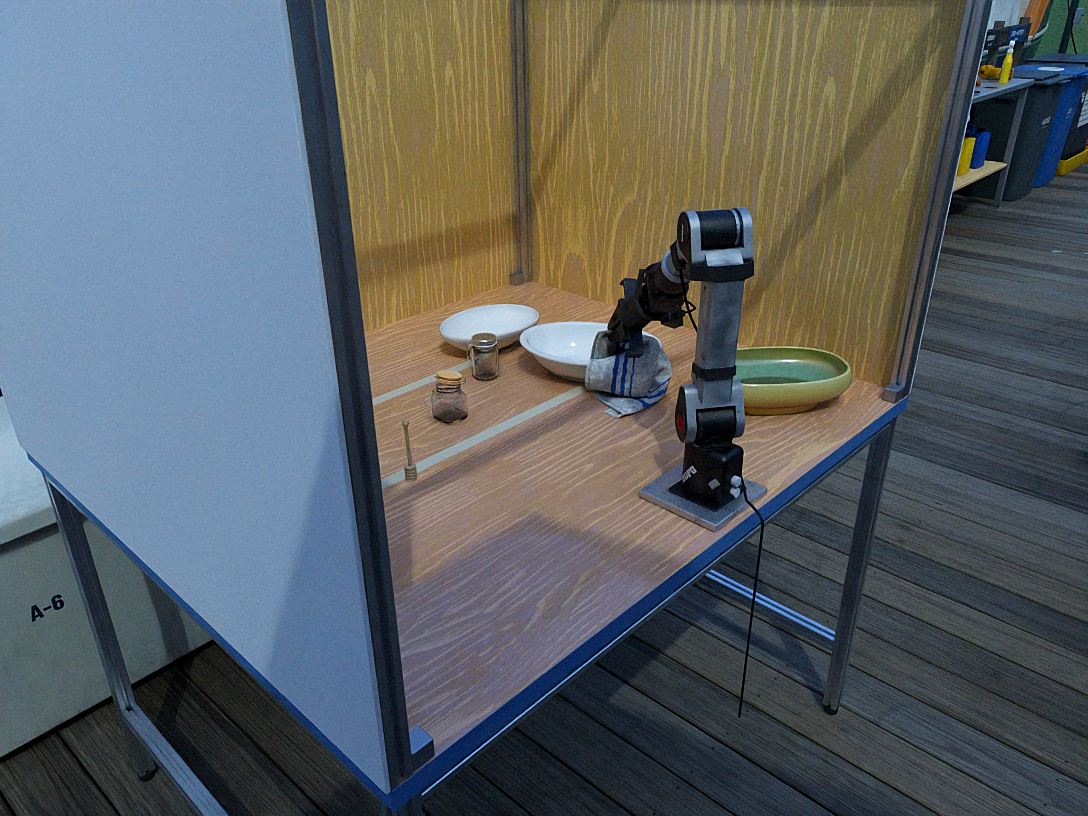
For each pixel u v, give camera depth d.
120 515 1.234
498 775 1.920
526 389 1.732
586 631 1.095
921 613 2.392
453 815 1.831
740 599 2.146
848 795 1.870
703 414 1.283
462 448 1.518
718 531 1.287
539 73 2.078
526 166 2.197
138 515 1.170
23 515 1.778
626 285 1.596
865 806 1.846
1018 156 6.377
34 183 0.998
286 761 1.960
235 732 2.037
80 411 1.194
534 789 1.887
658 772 1.924
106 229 0.891
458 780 1.909
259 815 1.838
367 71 1.813
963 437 3.283
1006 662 2.224
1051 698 2.116
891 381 1.682
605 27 1.903
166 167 0.743
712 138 1.810
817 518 2.806
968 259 5.272
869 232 1.643
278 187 0.625
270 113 0.599
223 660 2.249
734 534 1.305
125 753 1.988
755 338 1.902
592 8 1.910
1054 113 6.491
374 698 0.821
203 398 0.865
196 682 2.186
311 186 0.605
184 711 2.097
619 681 2.169
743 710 2.082
